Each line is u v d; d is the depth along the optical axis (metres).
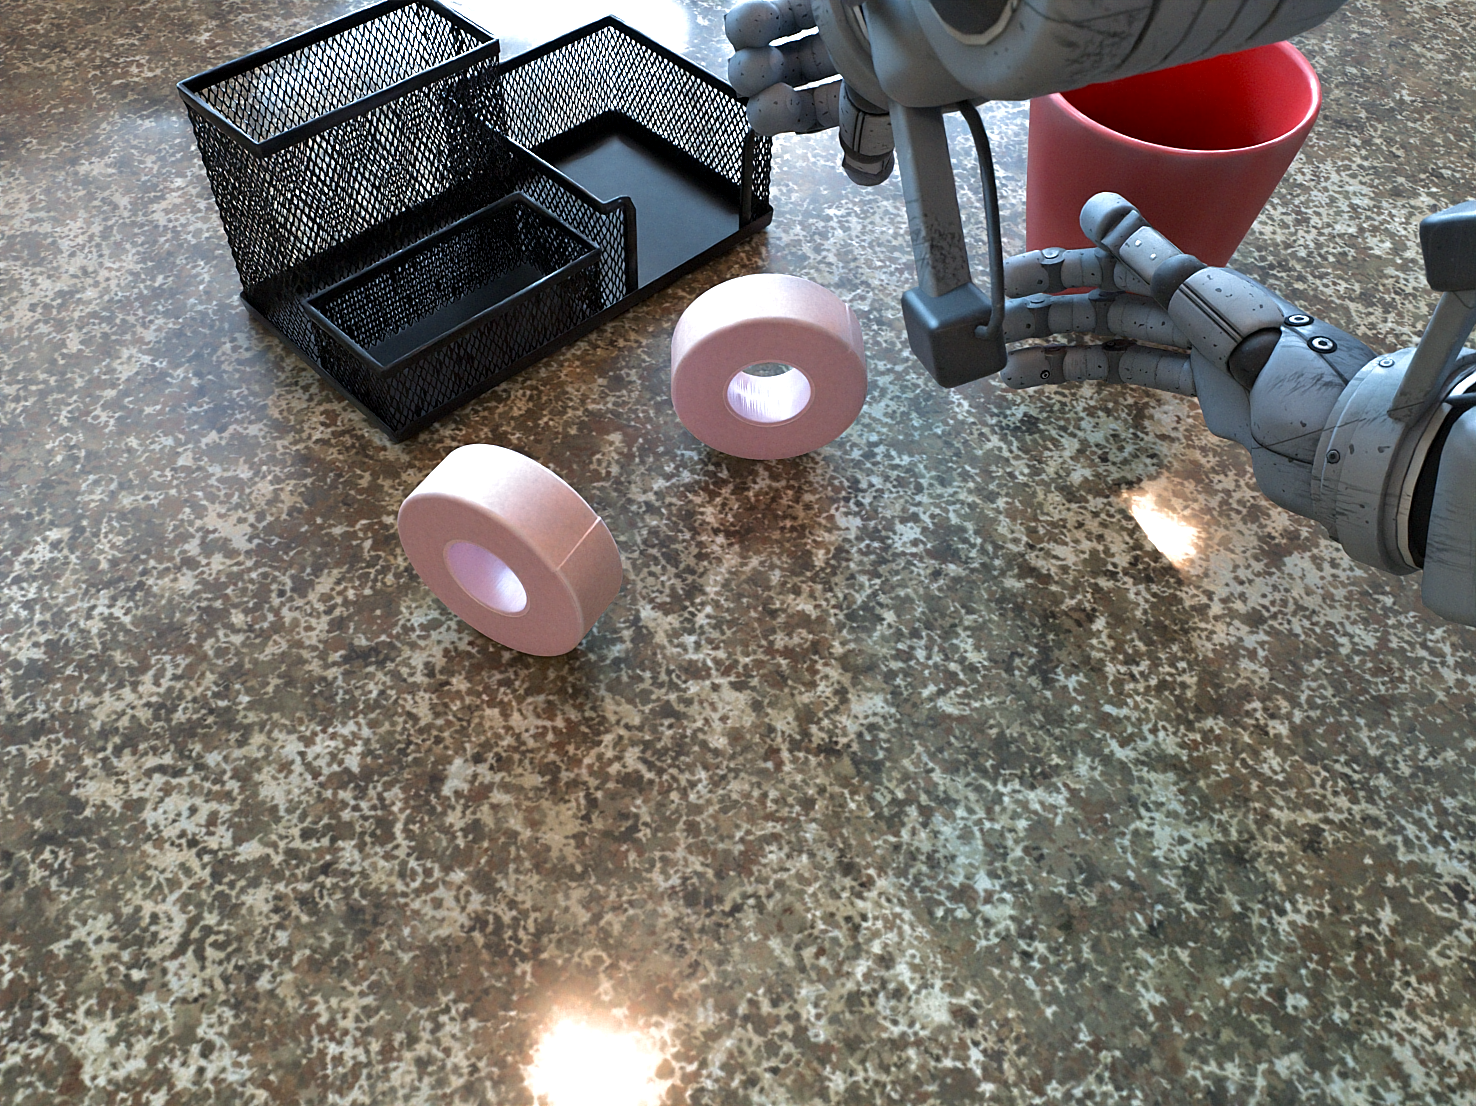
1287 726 0.435
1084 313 0.486
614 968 0.376
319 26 0.493
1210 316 0.413
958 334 0.314
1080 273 0.475
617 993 0.371
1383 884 0.401
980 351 0.318
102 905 0.382
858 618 0.457
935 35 0.274
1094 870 0.400
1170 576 0.473
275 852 0.394
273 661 0.437
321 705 0.427
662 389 0.524
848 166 0.458
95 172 0.600
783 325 0.451
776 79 0.422
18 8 0.685
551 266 0.559
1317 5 0.255
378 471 0.491
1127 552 0.480
